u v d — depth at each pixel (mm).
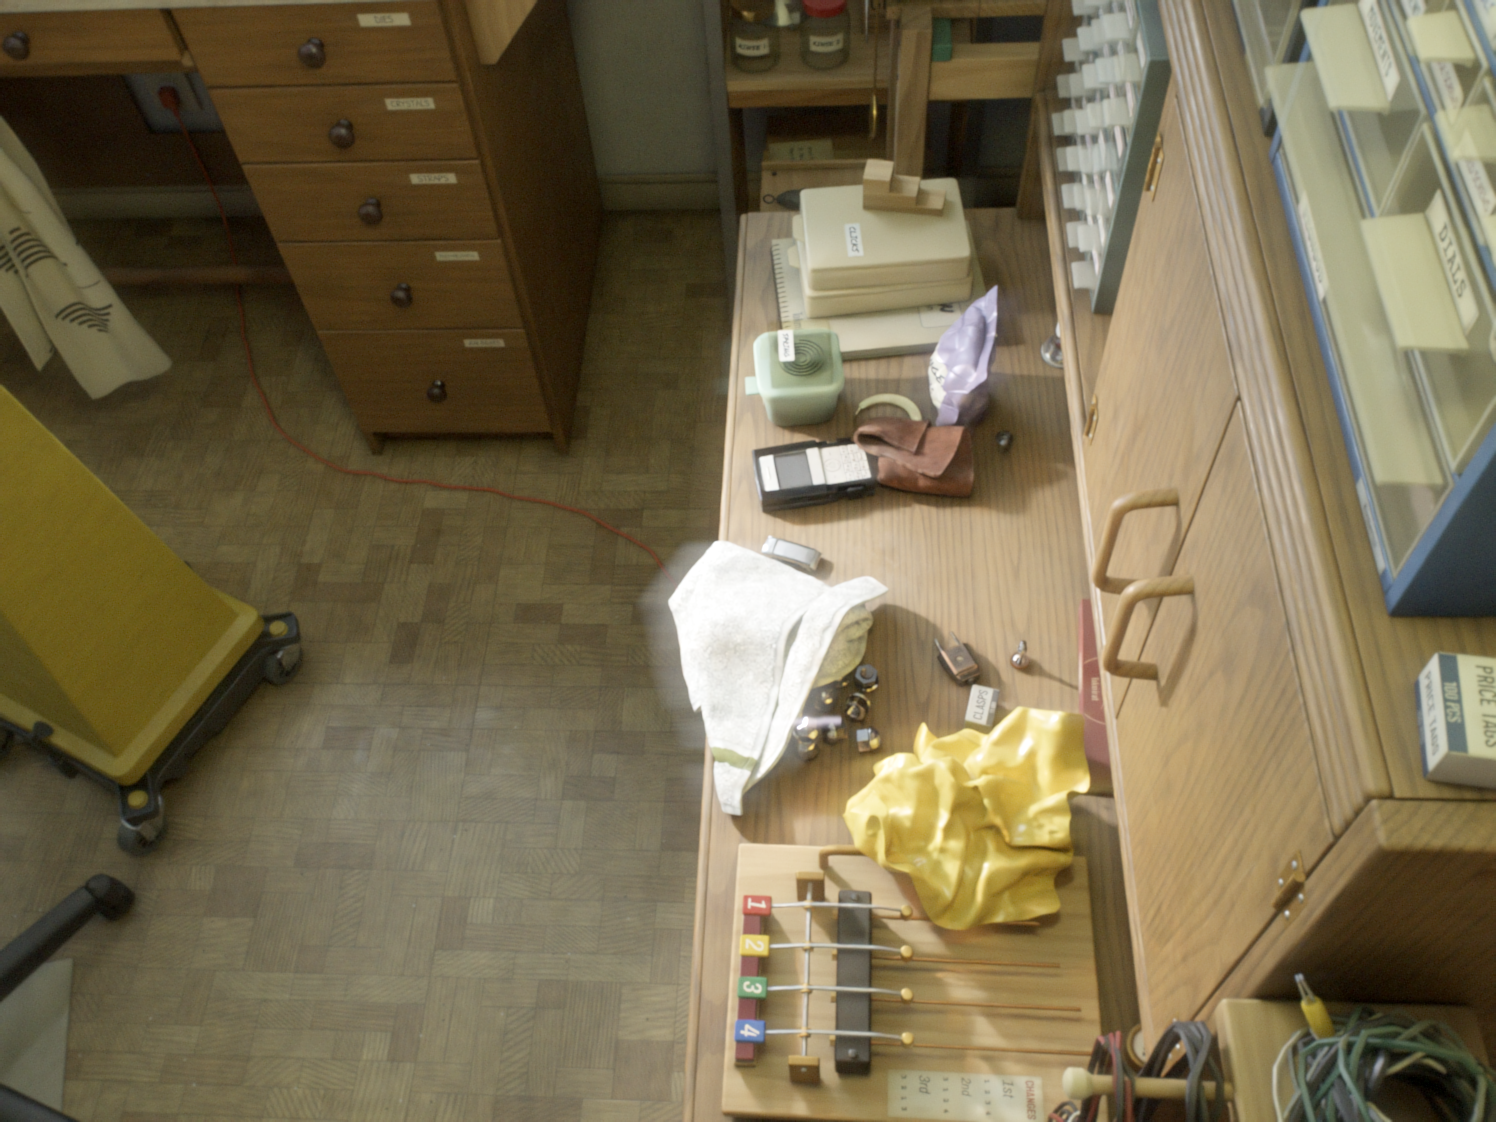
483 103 1771
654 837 1936
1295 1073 666
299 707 2092
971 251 1579
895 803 1137
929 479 1385
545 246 2149
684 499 2272
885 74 1920
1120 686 1018
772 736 1241
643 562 2205
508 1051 1780
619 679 2085
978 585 1337
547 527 2257
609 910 1879
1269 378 668
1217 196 761
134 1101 1773
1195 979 802
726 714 1262
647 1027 1786
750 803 1222
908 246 1485
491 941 1865
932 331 1512
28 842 1992
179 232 2729
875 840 1107
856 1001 1061
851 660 1268
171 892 1934
